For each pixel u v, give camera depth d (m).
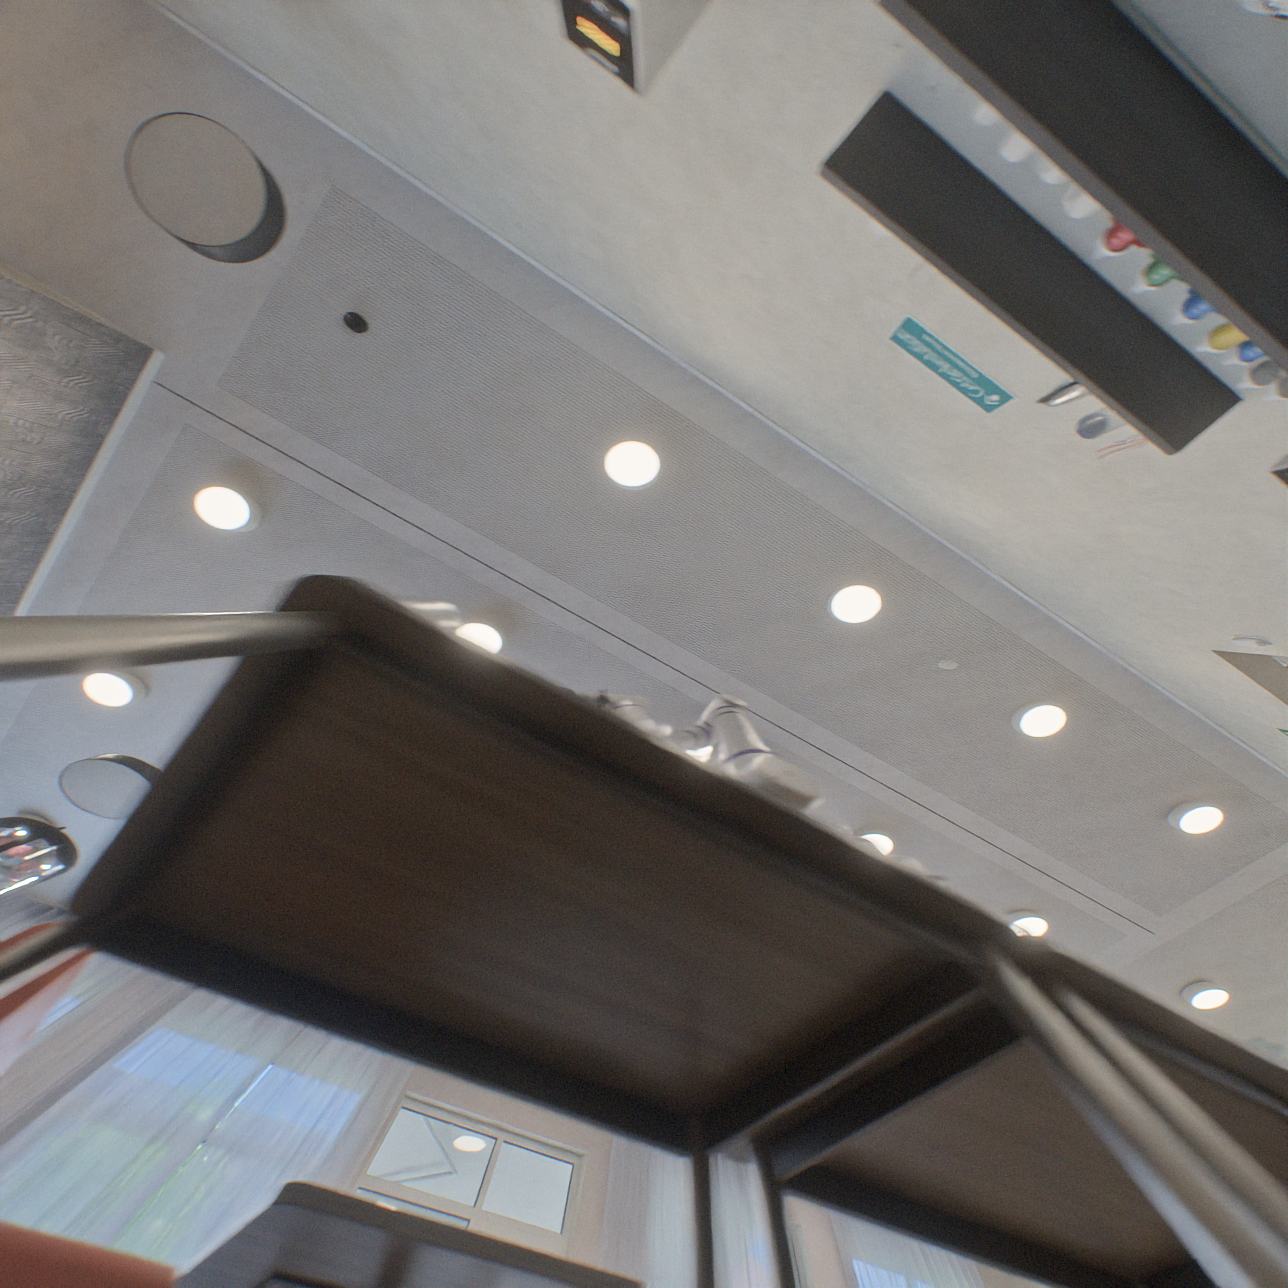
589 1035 0.583
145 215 2.299
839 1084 0.614
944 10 0.724
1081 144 0.776
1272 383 1.090
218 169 1.612
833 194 1.230
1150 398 1.154
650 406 2.575
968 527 2.492
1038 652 3.042
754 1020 0.575
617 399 2.563
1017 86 0.752
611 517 2.764
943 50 0.747
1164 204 0.801
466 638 0.431
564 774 0.461
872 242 1.296
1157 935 3.836
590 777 0.412
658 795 0.438
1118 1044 0.459
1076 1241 0.739
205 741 0.400
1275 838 3.524
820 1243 4.459
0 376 2.099
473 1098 4.051
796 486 2.710
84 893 0.508
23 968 0.427
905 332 1.517
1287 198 0.799
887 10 0.739
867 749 3.271
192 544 2.809
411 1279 0.772
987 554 2.663
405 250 2.353
